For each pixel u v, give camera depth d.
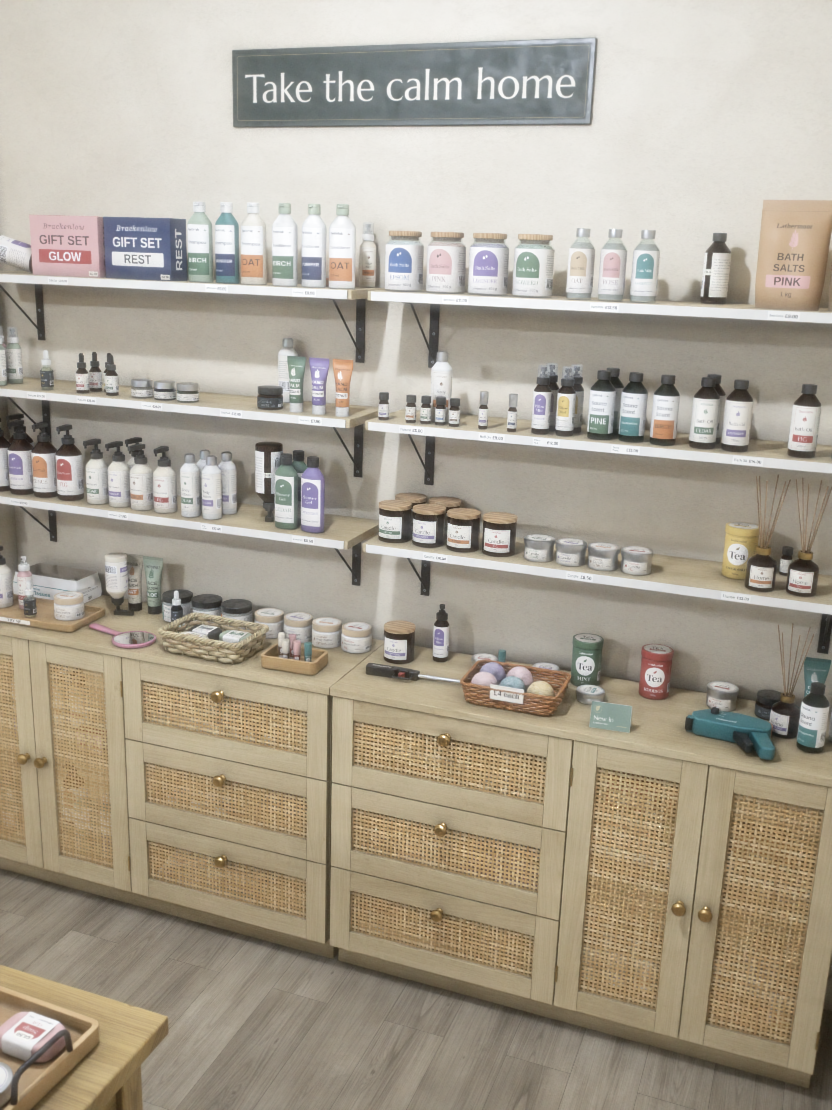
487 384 2.716
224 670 2.743
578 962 2.587
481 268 2.433
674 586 2.422
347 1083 2.484
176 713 2.846
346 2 2.614
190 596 3.061
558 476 2.708
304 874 2.813
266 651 2.769
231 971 2.853
